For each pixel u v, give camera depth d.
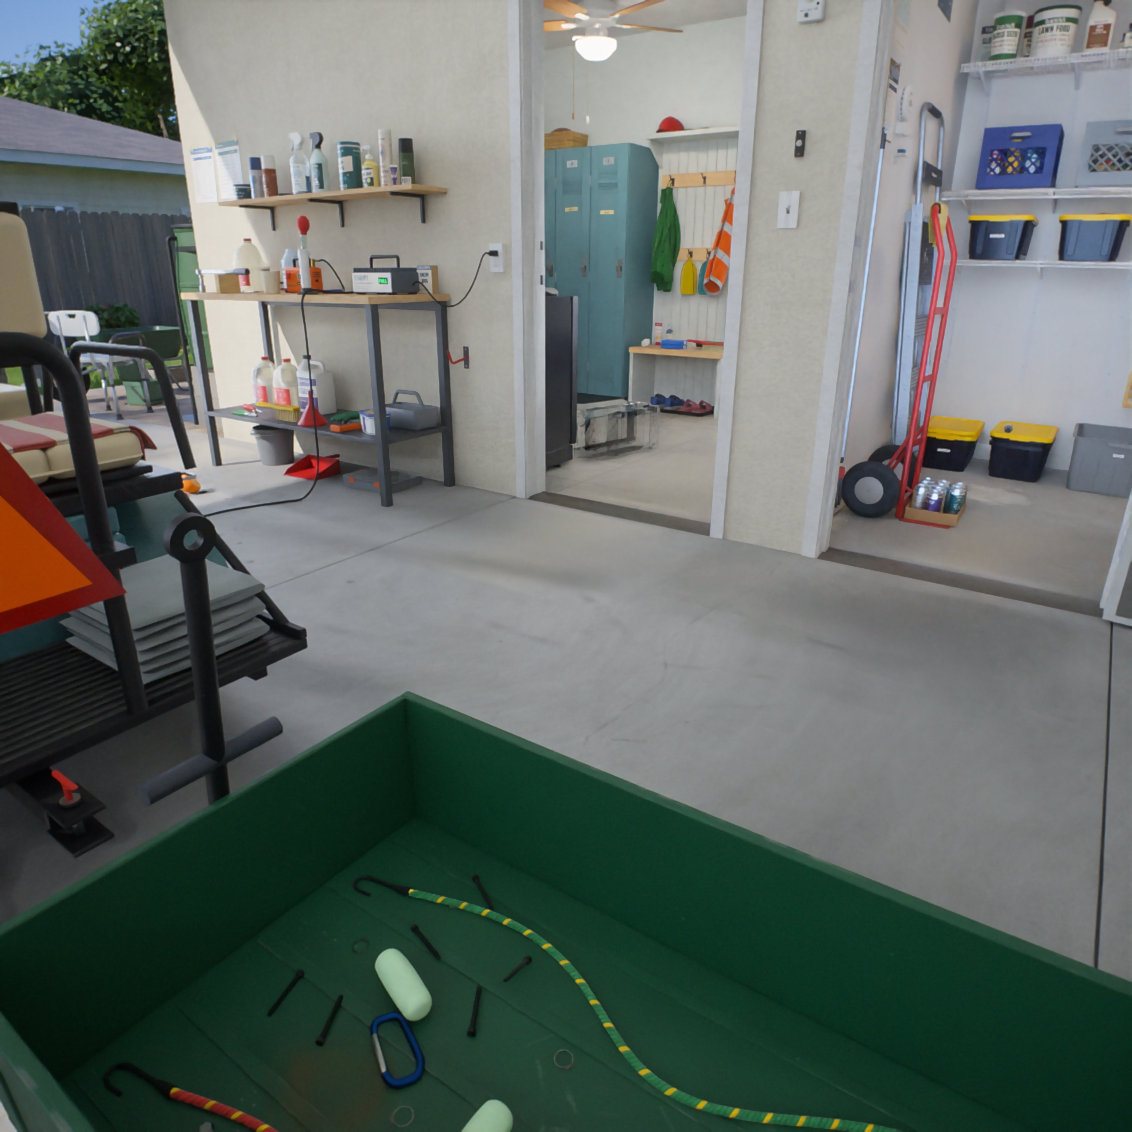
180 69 4.080
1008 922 1.254
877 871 1.368
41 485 1.448
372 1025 0.735
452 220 3.355
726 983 0.790
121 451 1.547
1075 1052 0.601
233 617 1.443
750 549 2.951
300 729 1.789
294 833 0.860
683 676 2.031
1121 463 3.628
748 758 1.690
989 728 1.798
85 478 1.091
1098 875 1.351
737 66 5.057
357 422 3.584
